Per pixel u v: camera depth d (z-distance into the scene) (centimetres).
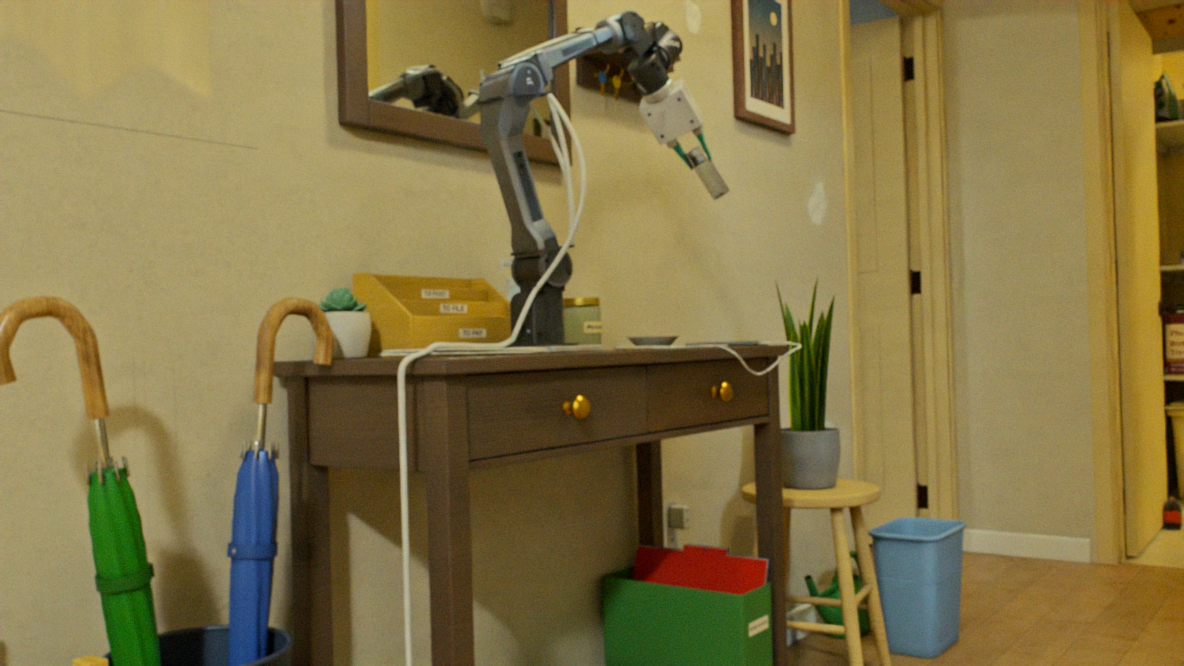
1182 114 504.9
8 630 119.4
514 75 156.1
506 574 187.8
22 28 122.6
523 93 156.6
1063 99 365.6
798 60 291.5
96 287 128.8
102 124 130.1
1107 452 357.2
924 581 258.5
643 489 216.3
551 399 146.1
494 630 184.8
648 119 182.9
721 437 251.0
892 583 263.4
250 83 147.5
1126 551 378.8
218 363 142.2
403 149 170.7
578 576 204.7
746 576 198.8
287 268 151.7
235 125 145.4
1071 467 365.3
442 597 129.6
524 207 158.8
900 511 393.1
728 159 257.8
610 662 205.2
